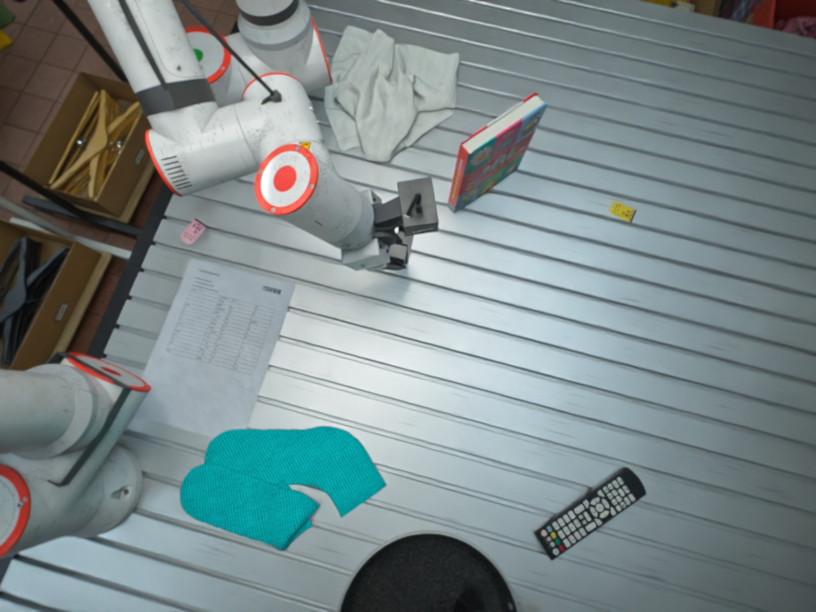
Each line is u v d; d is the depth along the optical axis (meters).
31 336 1.440
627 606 0.714
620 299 0.840
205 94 0.498
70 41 2.029
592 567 0.729
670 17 1.005
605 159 0.914
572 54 0.977
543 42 0.984
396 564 0.720
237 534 0.730
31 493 0.553
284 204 0.469
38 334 1.463
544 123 0.933
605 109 0.943
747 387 0.803
